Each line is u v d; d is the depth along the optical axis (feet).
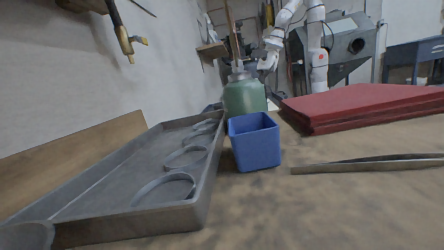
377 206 0.372
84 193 0.685
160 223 0.408
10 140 0.702
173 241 0.397
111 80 1.292
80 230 0.428
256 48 8.058
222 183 0.574
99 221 0.415
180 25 3.366
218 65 8.828
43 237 0.343
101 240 0.436
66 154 0.778
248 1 8.819
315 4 3.000
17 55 0.775
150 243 0.406
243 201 0.470
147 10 2.040
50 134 0.839
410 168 0.453
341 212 0.376
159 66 2.136
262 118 0.780
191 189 0.509
